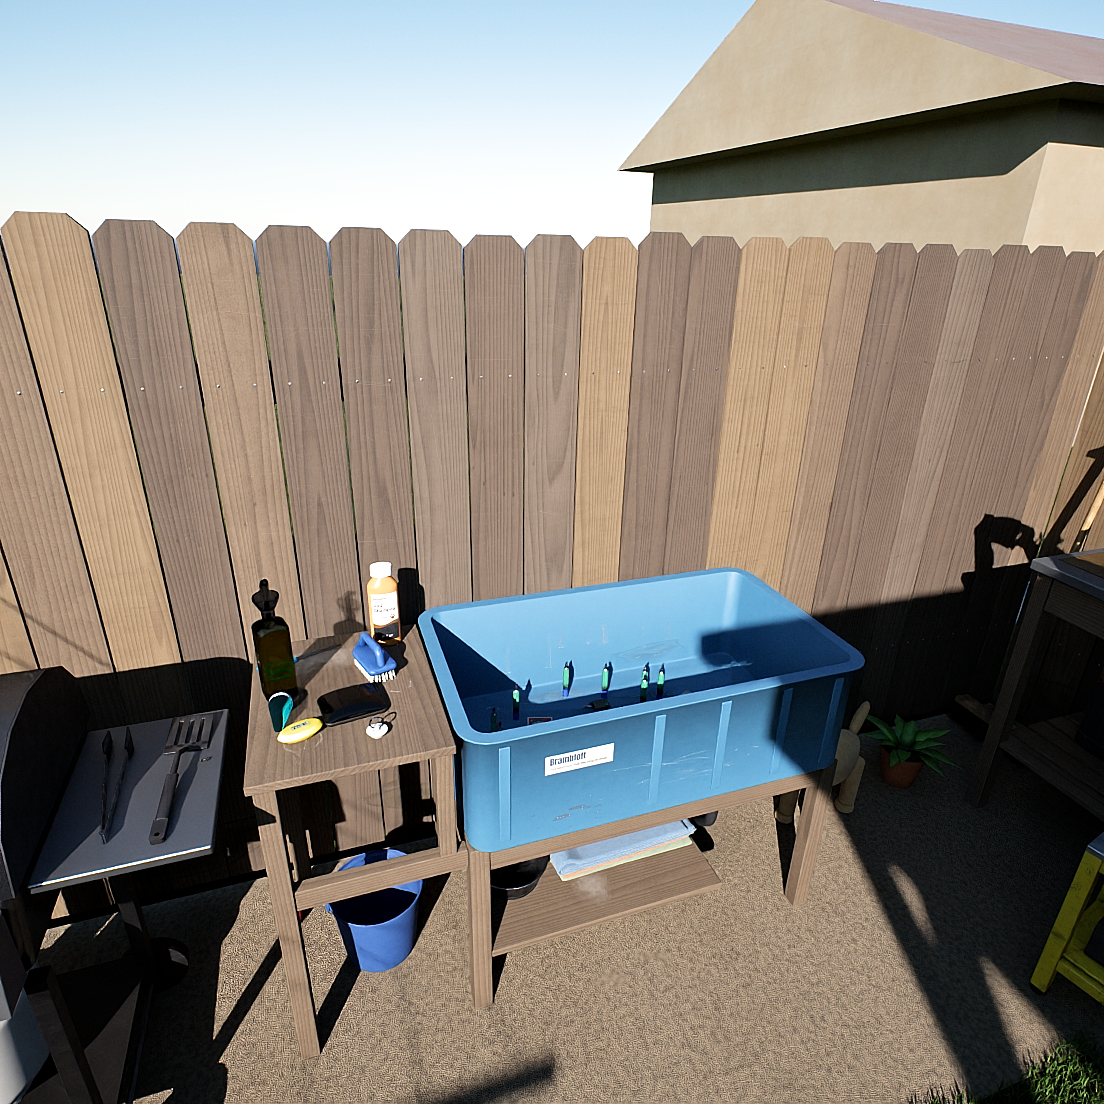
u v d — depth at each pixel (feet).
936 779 8.055
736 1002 5.616
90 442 4.769
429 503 5.740
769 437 6.614
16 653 5.121
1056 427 7.860
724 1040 5.344
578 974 5.797
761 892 6.581
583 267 5.450
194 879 6.352
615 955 5.961
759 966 5.902
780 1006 5.595
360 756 4.366
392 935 5.592
